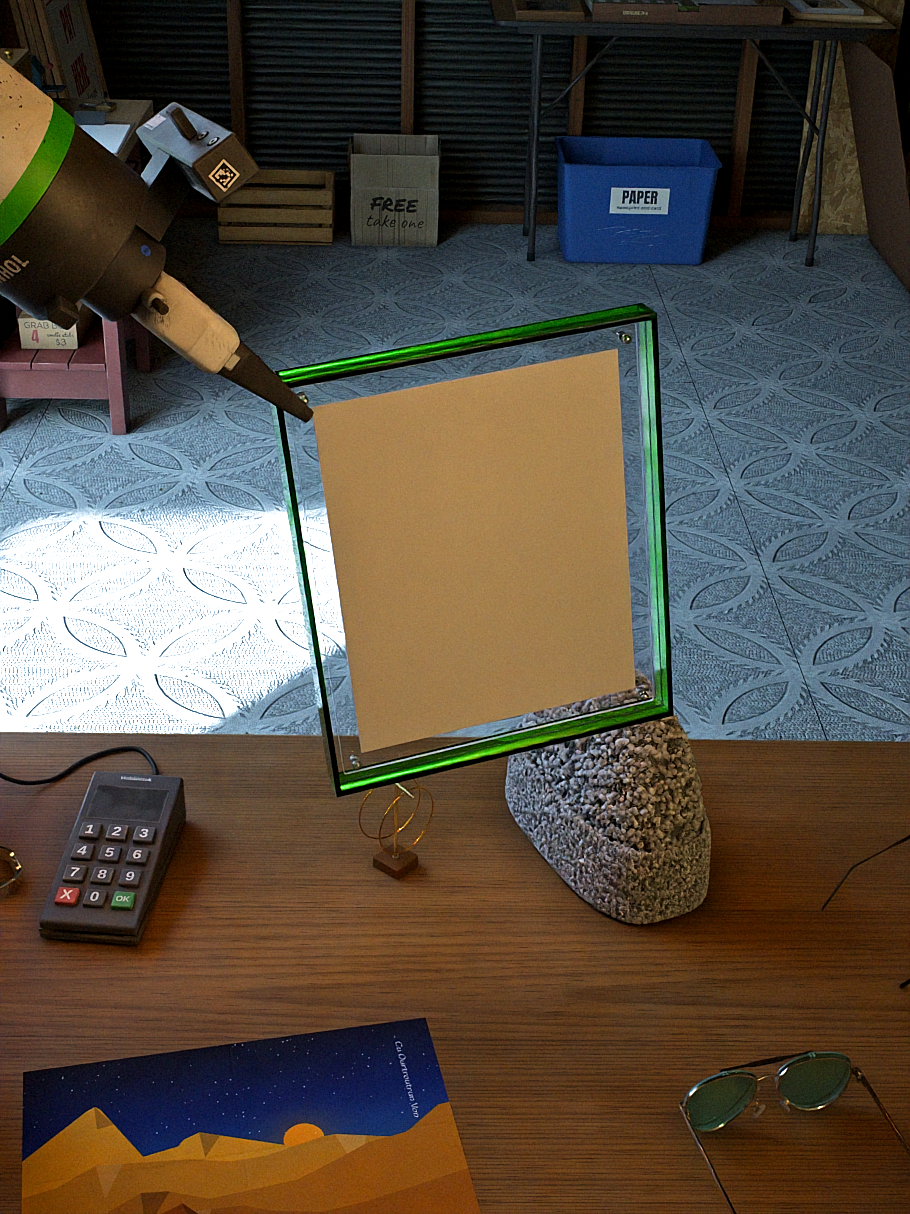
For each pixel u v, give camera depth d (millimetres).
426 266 5698
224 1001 1263
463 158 6120
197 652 3459
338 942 1324
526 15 5327
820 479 4273
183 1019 1245
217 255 5747
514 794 1454
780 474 4294
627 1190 1116
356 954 1312
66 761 1530
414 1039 1232
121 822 1392
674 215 5678
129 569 3764
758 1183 1123
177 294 922
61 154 867
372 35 5896
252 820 1460
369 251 5827
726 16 5303
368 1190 1110
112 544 3868
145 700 3295
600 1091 1192
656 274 5683
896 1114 1180
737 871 1414
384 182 5763
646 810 1311
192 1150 1136
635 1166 1134
